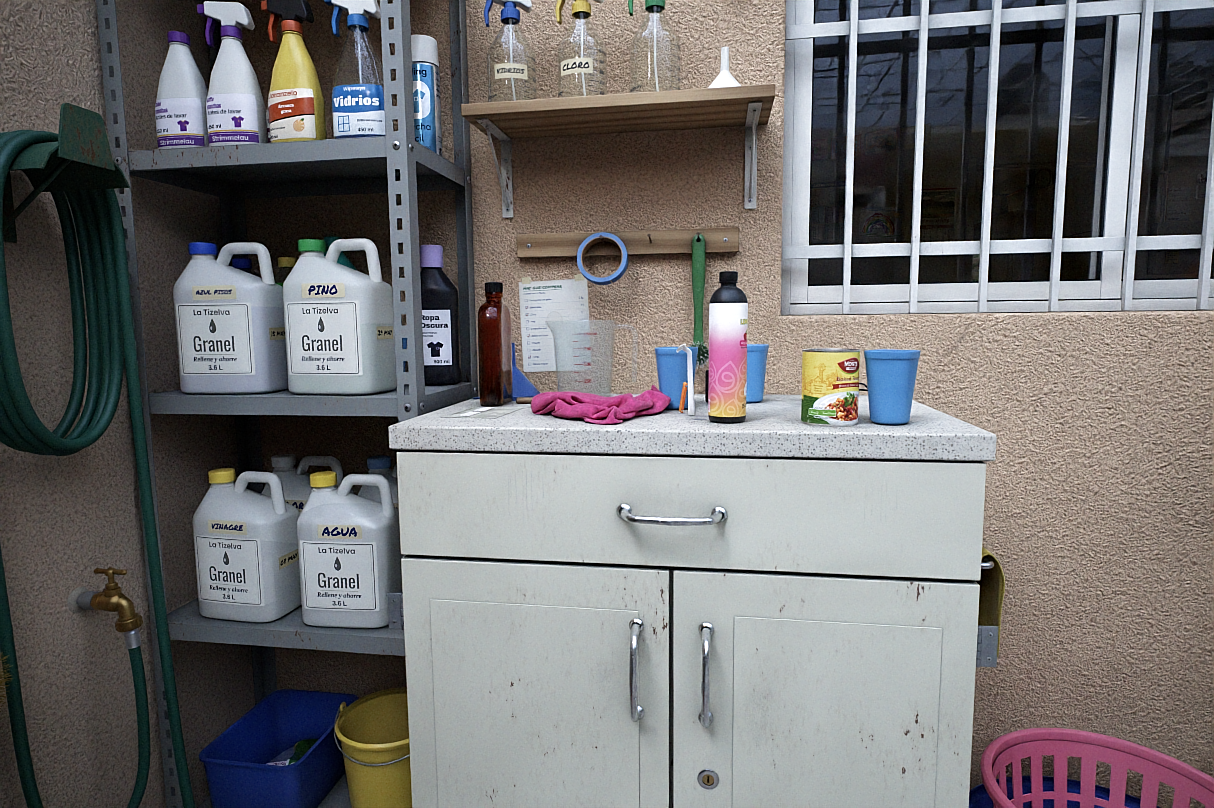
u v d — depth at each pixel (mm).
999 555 1321
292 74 1180
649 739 994
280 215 1480
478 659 1022
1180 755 1309
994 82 1244
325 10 1414
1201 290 1228
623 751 1001
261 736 1514
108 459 1209
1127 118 1269
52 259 1105
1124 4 1208
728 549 945
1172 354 1236
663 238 1337
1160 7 1200
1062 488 1290
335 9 1172
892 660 924
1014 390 1284
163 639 1153
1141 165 1221
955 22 1254
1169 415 1247
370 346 1190
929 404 1311
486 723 1031
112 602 1129
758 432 918
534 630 1002
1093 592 1301
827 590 929
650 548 962
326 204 1461
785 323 1337
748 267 1337
